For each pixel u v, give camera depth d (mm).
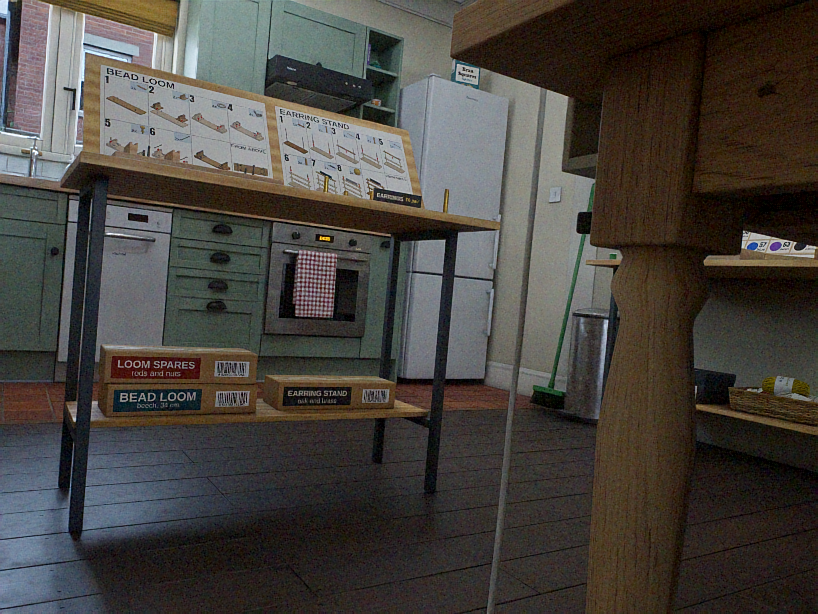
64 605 1044
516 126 4109
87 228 1582
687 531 1666
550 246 3788
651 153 394
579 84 484
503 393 3887
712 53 372
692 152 378
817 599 1317
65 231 2948
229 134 1701
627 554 402
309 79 3599
